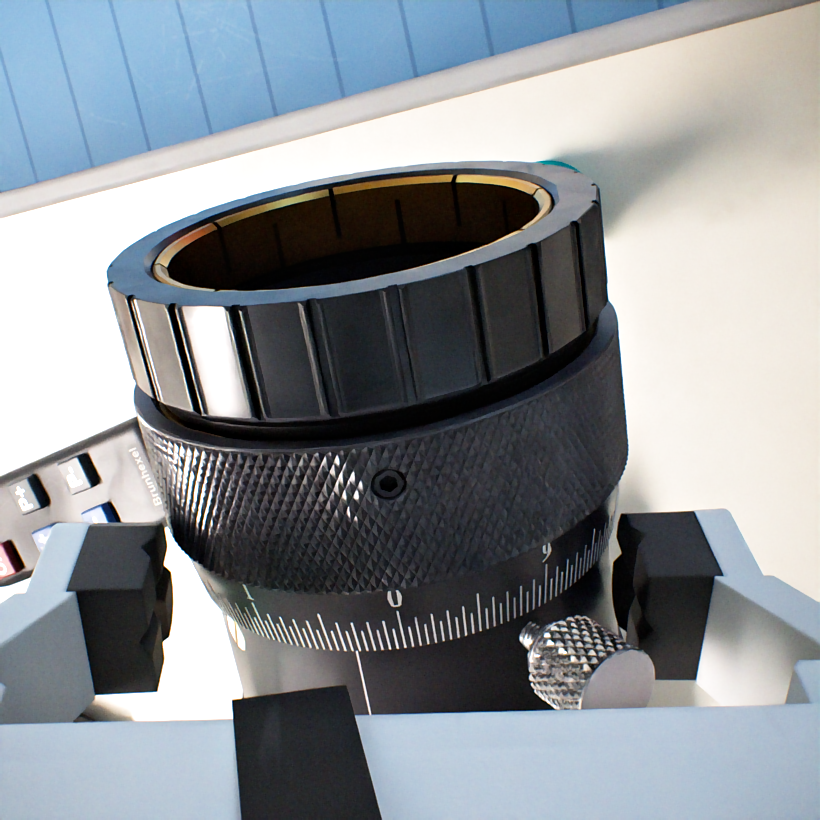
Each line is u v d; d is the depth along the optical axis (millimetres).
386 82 678
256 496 135
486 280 126
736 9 344
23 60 768
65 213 464
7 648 130
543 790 100
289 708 108
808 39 346
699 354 383
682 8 350
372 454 129
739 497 391
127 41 735
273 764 100
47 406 494
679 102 365
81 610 140
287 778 98
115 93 749
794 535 387
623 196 379
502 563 138
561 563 146
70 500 476
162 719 517
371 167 409
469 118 391
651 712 109
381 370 126
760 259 368
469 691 148
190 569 488
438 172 174
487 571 138
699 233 373
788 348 372
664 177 372
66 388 488
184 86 728
